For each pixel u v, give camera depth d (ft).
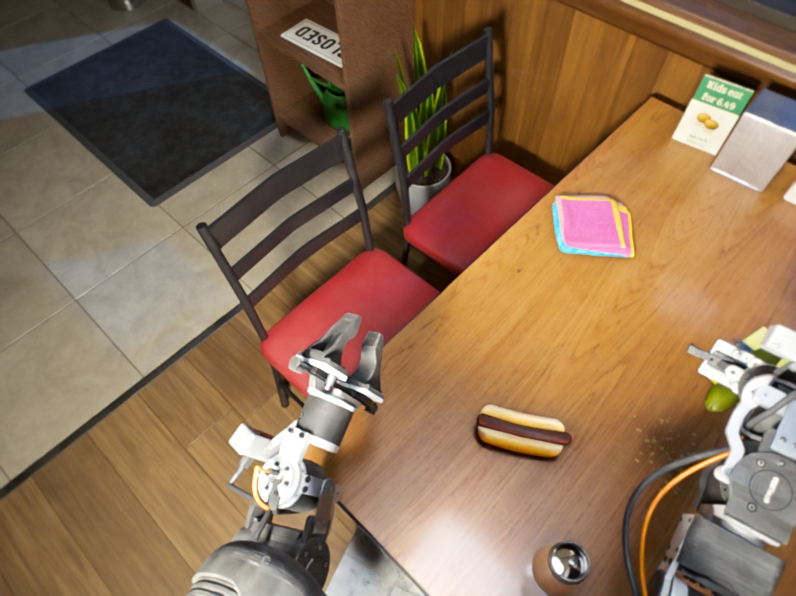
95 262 6.703
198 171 7.468
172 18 9.482
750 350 3.171
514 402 3.080
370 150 6.869
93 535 5.036
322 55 6.215
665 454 2.911
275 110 7.450
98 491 5.245
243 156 7.644
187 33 9.216
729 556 1.598
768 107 3.623
